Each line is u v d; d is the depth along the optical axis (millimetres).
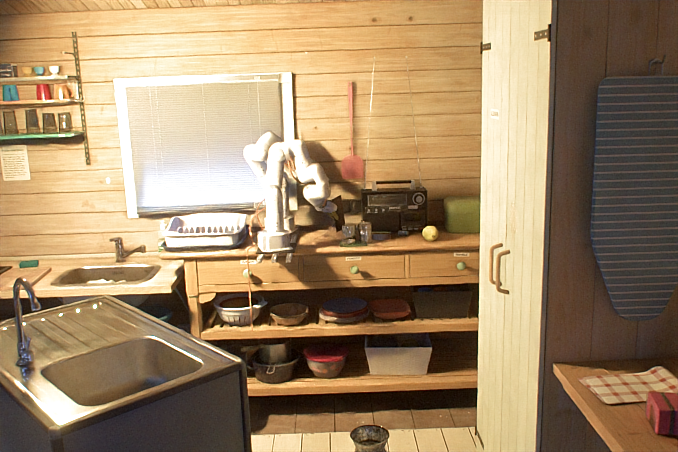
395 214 3408
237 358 1926
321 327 3287
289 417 3406
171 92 3442
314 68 3468
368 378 3415
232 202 3631
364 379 3414
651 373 1754
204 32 3424
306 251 3166
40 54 3433
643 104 1682
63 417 1627
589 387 1706
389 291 3739
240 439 1946
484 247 2504
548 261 1818
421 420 3330
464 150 3571
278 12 3405
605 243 1762
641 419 1544
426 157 3577
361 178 3597
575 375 1785
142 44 3430
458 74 3484
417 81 3489
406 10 3410
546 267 1816
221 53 3445
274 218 3037
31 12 3385
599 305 1841
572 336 1860
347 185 3605
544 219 1787
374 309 3432
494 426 2436
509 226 2140
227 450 1918
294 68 3467
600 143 1703
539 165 1810
